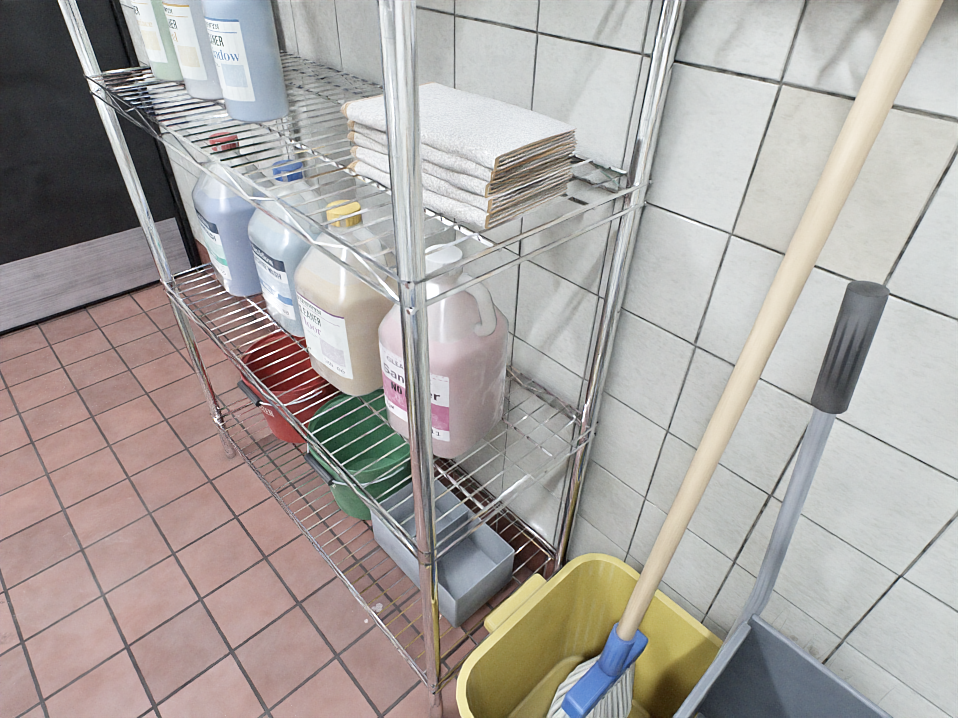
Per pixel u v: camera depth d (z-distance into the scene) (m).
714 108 0.596
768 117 0.563
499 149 0.515
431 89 0.653
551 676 1.060
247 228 1.101
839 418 0.638
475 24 0.780
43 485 1.489
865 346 0.469
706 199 0.644
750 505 0.780
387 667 1.162
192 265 2.306
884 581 0.680
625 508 0.980
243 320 2.078
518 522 1.279
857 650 0.753
